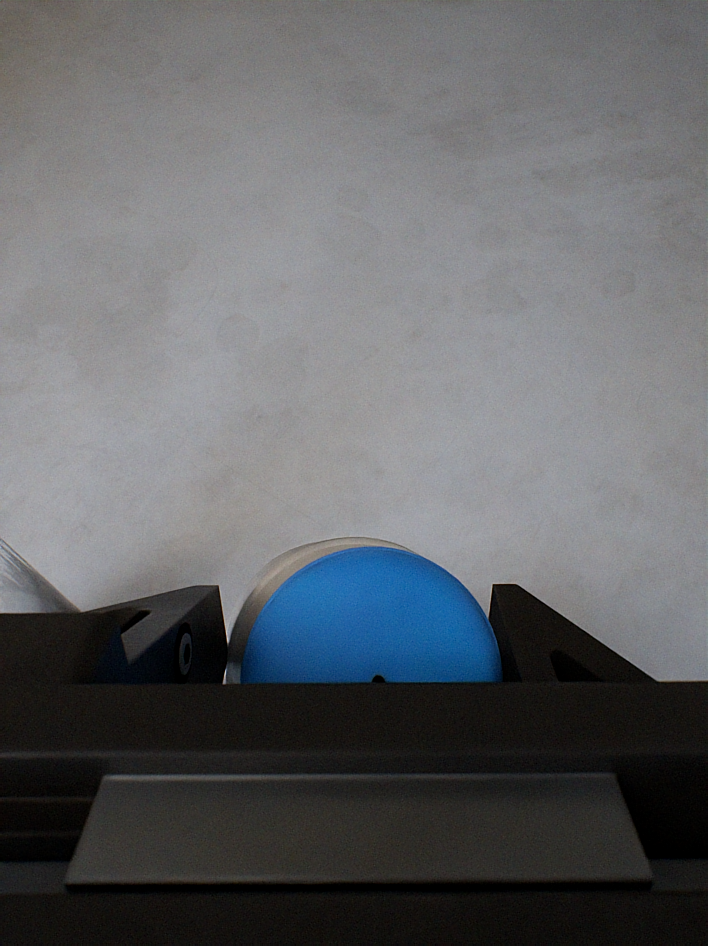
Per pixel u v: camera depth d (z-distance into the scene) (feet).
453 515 1.363
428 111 1.993
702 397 1.536
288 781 0.164
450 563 1.313
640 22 2.281
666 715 0.172
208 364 1.514
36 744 0.164
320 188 1.810
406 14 2.237
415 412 1.479
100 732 0.168
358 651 0.295
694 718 0.171
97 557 1.285
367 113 1.974
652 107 2.055
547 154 1.924
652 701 0.176
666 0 2.357
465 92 2.046
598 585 1.306
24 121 1.884
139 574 1.273
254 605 0.383
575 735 0.166
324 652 0.294
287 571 0.388
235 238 1.706
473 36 2.193
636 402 1.520
